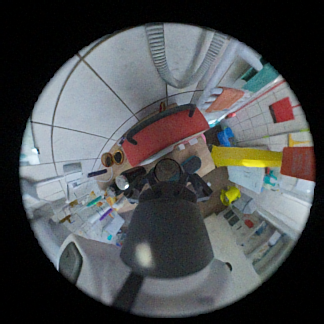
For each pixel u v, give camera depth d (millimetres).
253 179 374
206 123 95
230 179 981
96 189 350
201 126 98
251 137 330
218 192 1156
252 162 233
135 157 116
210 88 61
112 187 141
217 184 1112
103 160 173
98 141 133
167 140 108
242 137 499
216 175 1069
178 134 104
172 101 165
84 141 76
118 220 1307
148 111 175
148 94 97
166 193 75
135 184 91
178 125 100
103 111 64
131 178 140
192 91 119
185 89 107
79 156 85
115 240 1245
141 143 110
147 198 68
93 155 156
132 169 172
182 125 100
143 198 68
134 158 116
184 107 60
